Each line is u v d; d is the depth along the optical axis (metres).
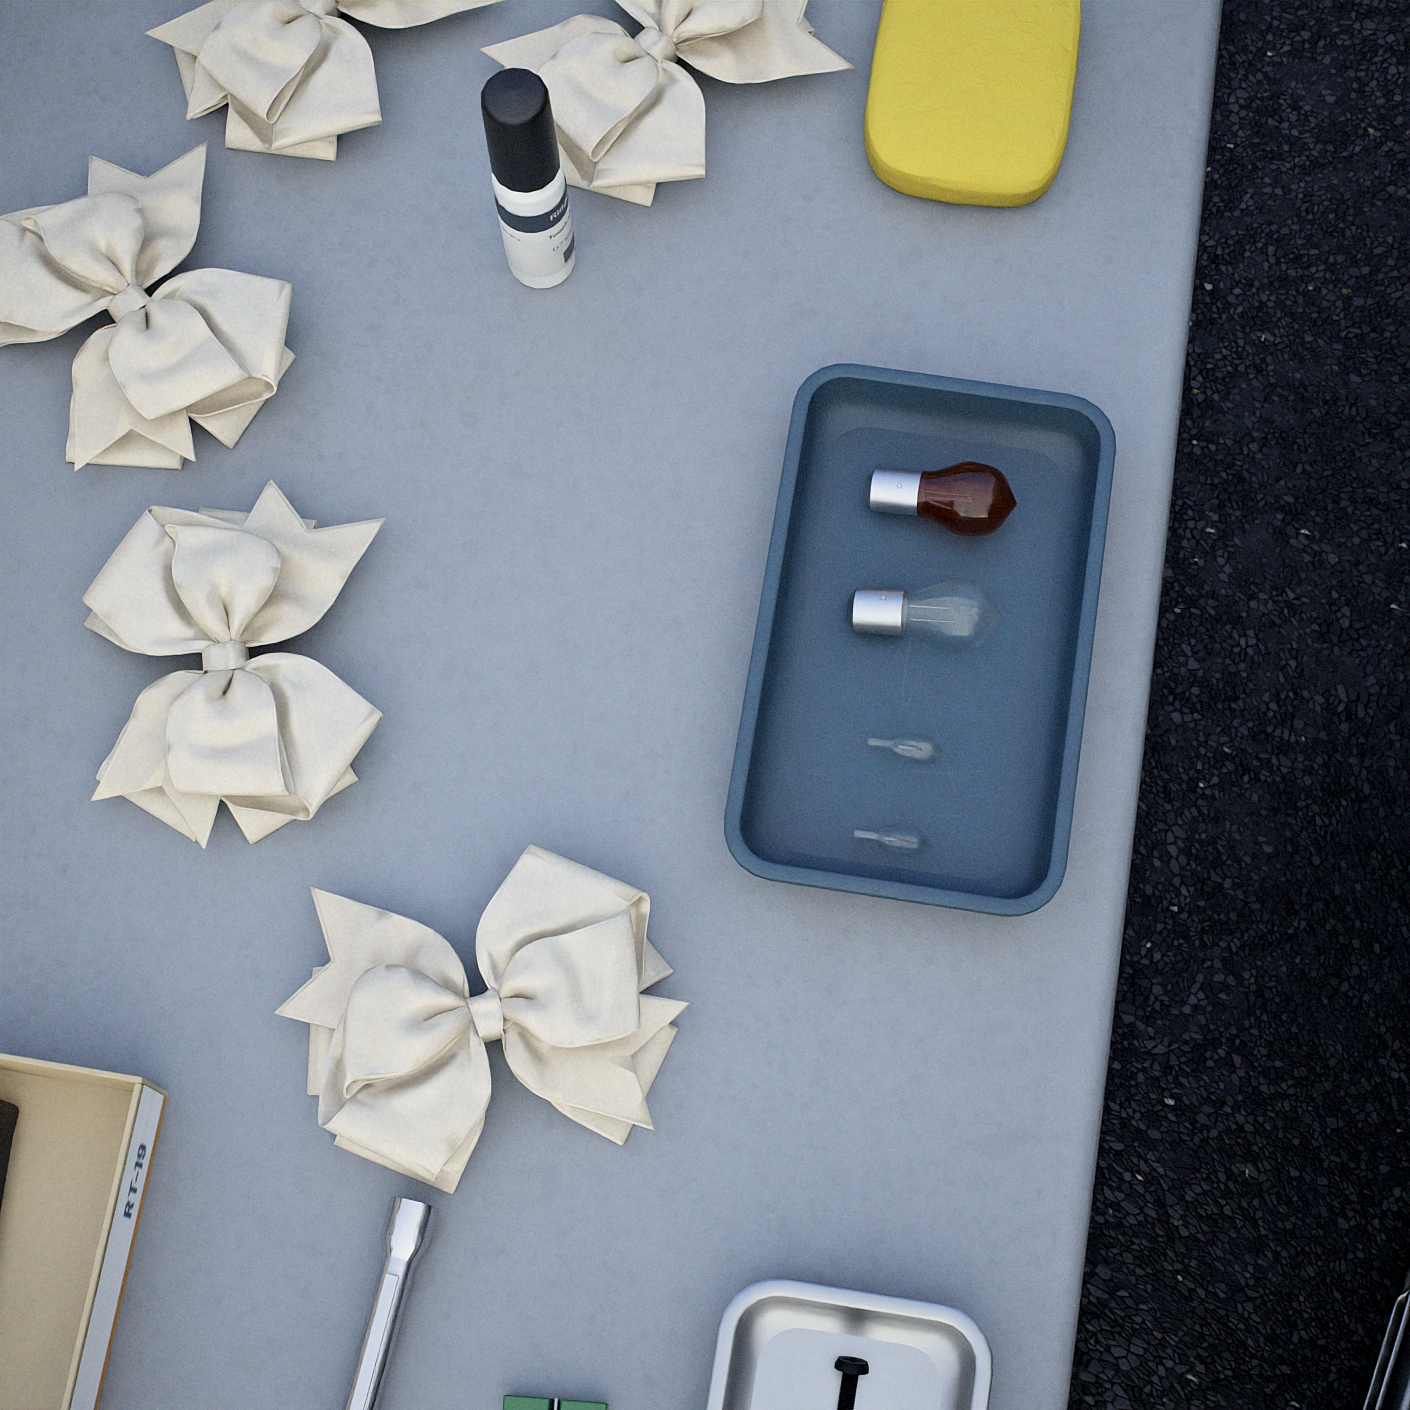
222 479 0.742
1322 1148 1.398
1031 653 0.714
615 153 0.754
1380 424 1.542
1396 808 1.461
